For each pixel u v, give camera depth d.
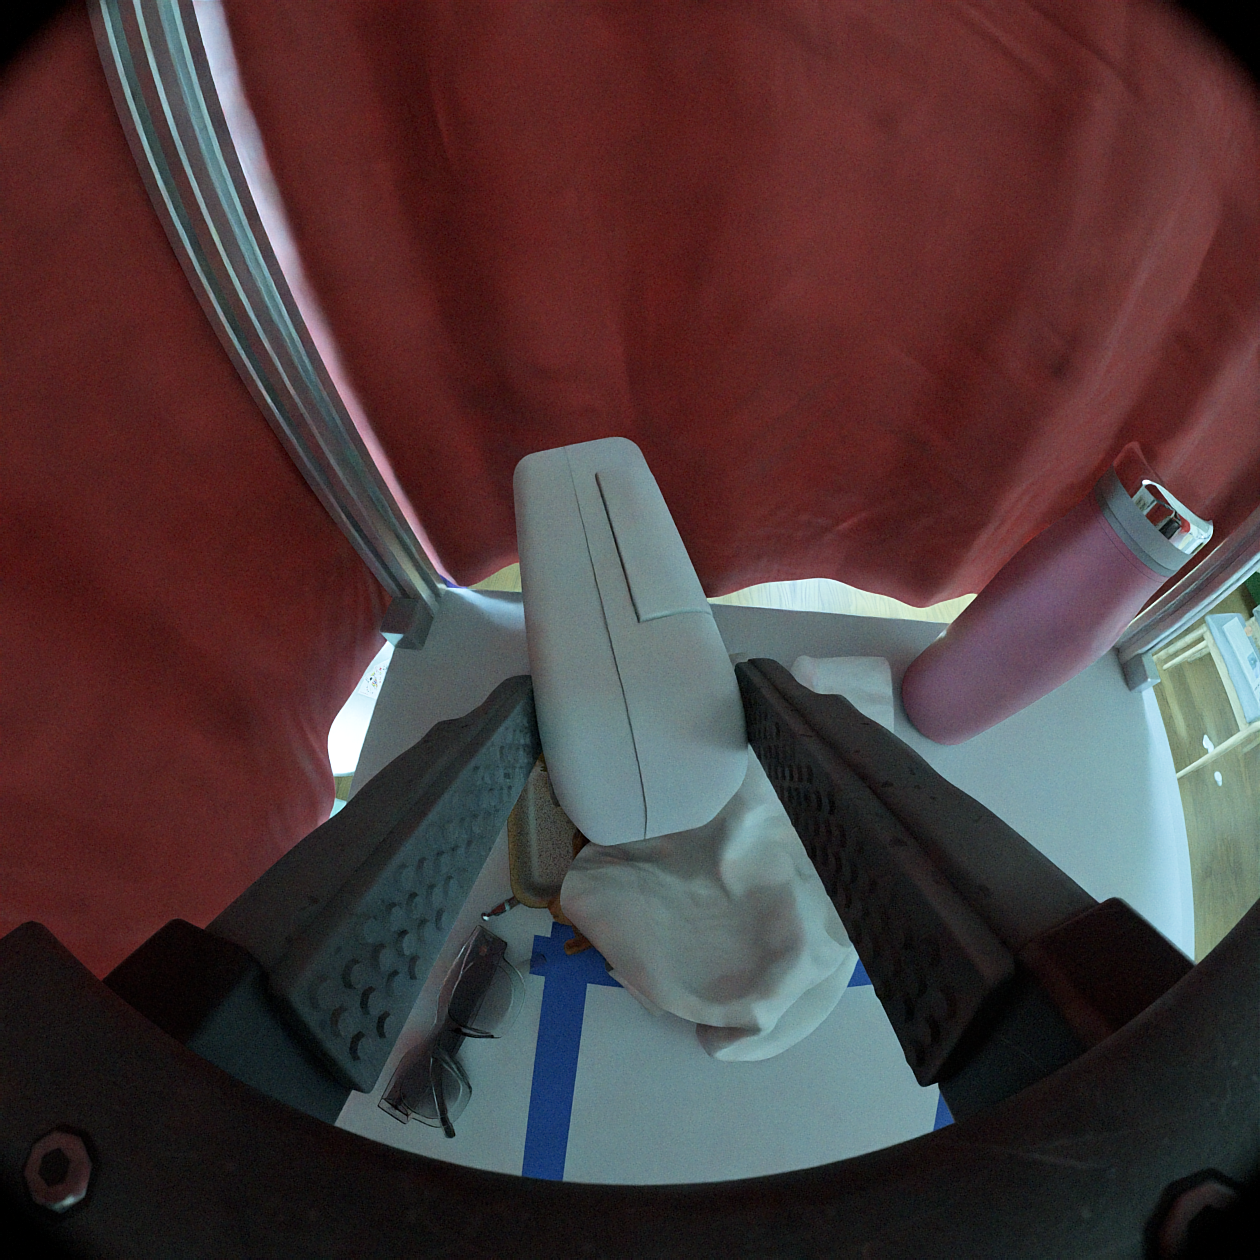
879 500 0.254
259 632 0.209
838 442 0.220
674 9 0.054
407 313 0.172
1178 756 0.857
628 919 0.156
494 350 0.188
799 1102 0.152
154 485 0.126
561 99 0.088
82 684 0.093
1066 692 0.265
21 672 0.066
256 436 0.171
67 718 0.086
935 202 0.102
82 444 0.086
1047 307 0.114
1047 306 0.113
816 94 0.073
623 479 0.129
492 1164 0.135
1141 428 0.138
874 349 0.169
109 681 0.106
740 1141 0.142
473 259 0.146
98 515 0.103
